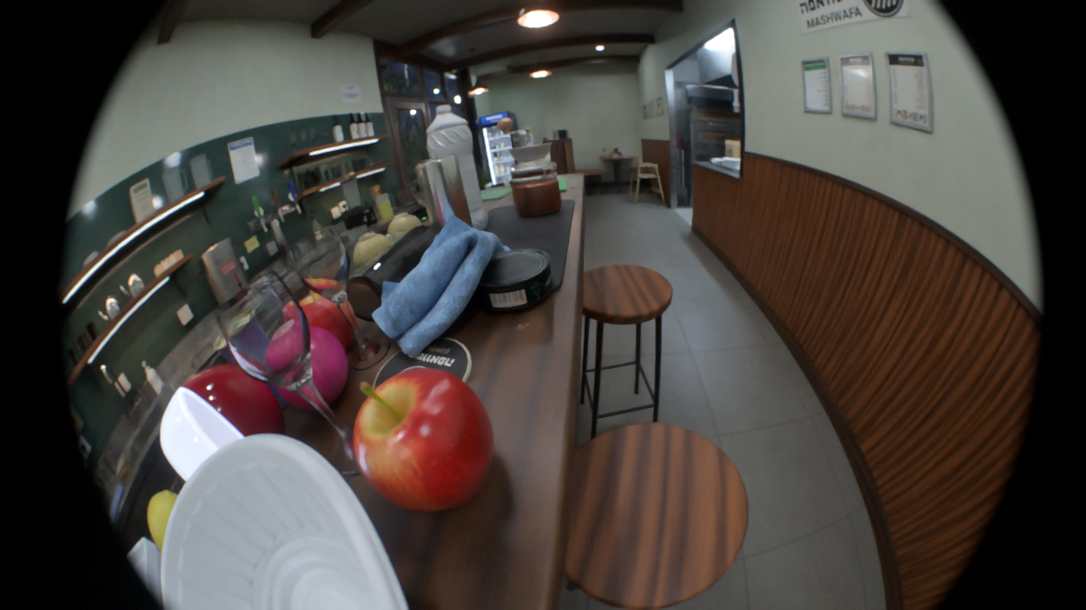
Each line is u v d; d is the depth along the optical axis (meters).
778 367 1.325
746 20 0.957
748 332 1.628
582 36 3.039
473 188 0.485
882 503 0.382
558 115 5.482
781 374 1.278
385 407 0.104
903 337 0.497
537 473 0.140
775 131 1.232
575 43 3.125
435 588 0.083
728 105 2.982
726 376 1.376
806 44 0.608
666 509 0.326
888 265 0.578
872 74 0.321
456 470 0.097
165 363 0.438
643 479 0.377
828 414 0.946
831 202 0.900
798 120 0.973
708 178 2.511
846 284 0.873
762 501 0.763
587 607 0.591
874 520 0.379
